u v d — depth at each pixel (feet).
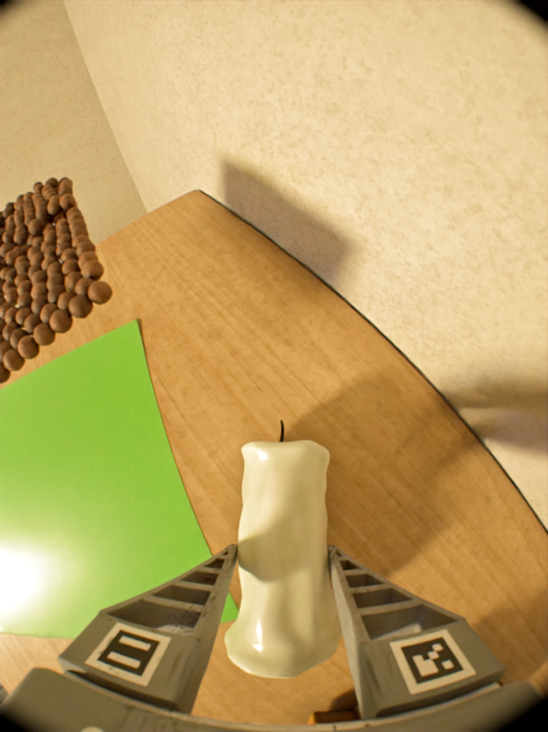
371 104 0.250
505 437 0.411
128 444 0.513
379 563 0.395
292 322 0.615
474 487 0.434
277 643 0.226
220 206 0.817
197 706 0.253
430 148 0.240
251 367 0.574
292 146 0.427
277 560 0.296
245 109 0.427
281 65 0.283
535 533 0.358
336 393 0.542
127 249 0.758
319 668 0.300
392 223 0.385
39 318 0.237
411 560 0.389
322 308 0.627
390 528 0.423
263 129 0.442
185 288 0.672
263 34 0.242
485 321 0.340
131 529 0.438
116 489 0.473
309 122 0.352
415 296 0.449
